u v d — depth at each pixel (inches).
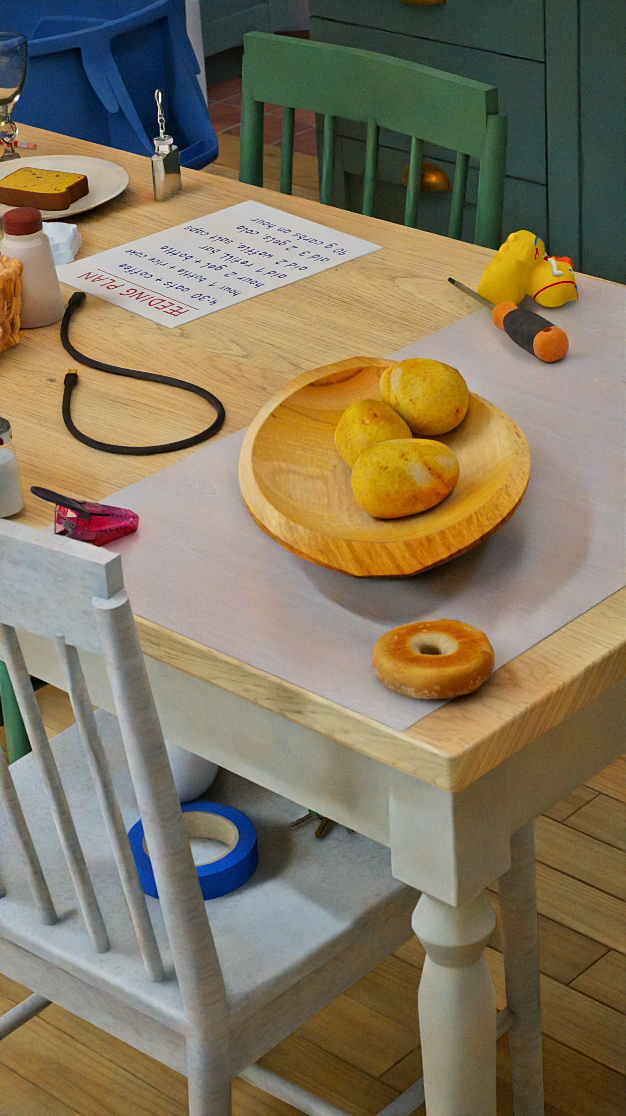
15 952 80.02
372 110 105.20
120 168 106.29
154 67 128.95
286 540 71.50
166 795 68.95
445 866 67.98
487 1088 72.84
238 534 76.79
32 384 88.17
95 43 124.35
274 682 68.97
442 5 143.36
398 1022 100.99
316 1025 101.07
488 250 97.12
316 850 81.36
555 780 71.95
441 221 150.79
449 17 143.34
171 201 104.41
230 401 85.82
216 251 98.69
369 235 99.39
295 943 76.96
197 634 71.37
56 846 82.48
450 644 68.08
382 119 104.96
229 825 81.36
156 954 75.00
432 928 69.84
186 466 81.34
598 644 69.55
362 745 67.28
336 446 77.90
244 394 86.27
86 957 76.97
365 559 70.04
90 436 83.95
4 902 79.83
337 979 78.77
